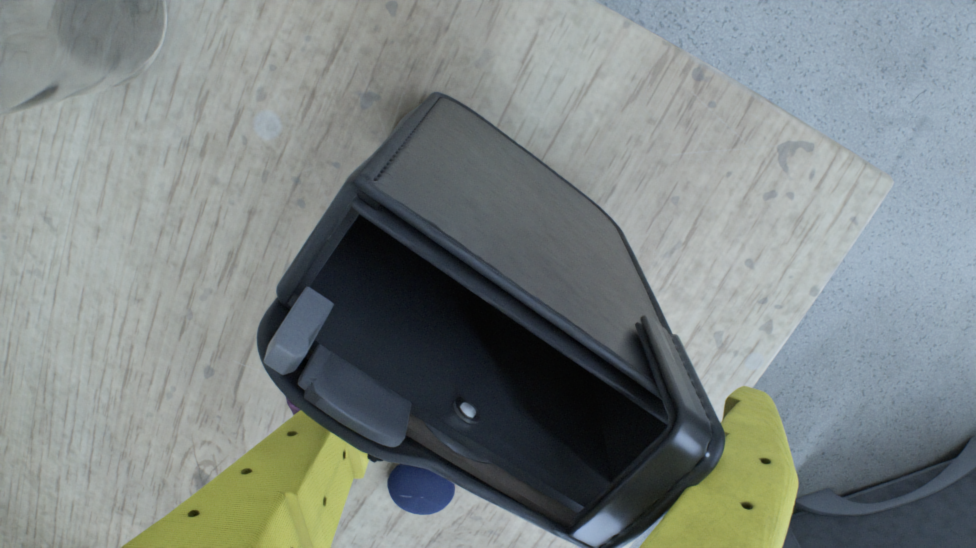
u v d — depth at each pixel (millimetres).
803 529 1286
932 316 1171
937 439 1283
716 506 80
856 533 1224
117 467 227
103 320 203
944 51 983
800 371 1218
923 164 1058
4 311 202
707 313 200
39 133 179
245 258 194
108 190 186
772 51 992
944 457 1302
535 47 171
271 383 211
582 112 177
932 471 1274
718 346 205
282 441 96
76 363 210
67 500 234
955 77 999
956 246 1115
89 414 218
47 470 229
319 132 180
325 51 171
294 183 185
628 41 170
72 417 219
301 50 171
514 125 179
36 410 218
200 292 199
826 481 1323
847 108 1024
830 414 1256
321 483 95
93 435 222
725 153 181
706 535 75
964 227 1101
